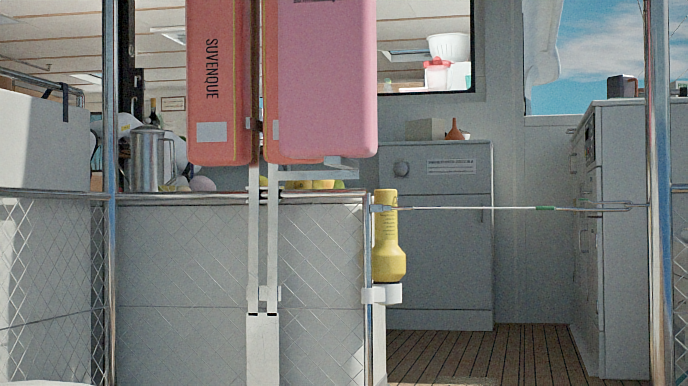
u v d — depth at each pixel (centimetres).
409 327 425.8
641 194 291.4
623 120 293.1
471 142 420.4
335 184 261.3
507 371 309.6
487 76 455.3
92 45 726.6
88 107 999.4
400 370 313.6
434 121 435.5
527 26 637.9
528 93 866.6
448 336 401.0
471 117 456.5
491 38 455.3
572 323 439.5
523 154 450.7
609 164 293.7
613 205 293.2
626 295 291.7
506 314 450.7
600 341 293.1
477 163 420.7
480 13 460.9
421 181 426.1
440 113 459.9
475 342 381.2
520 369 313.4
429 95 465.5
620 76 313.7
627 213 292.2
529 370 311.2
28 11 606.1
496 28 454.9
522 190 450.4
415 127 443.7
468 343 378.4
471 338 393.8
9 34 681.6
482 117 455.4
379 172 430.5
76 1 579.5
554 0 587.8
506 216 451.8
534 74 871.3
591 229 317.0
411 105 463.2
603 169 294.1
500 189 452.7
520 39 452.2
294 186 255.3
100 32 676.4
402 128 463.9
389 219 228.3
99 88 965.7
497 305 451.7
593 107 297.9
